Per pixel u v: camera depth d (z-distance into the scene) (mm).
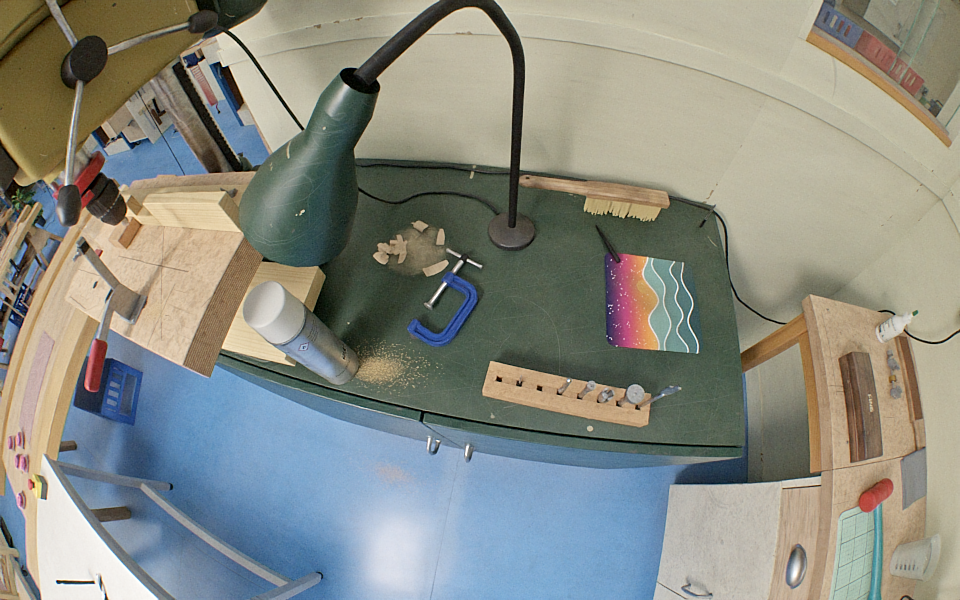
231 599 855
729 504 714
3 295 1609
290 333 354
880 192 493
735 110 502
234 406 1298
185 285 285
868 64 298
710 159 618
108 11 116
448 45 517
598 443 480
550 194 710
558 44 487
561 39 470
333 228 287
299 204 250
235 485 1125
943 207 382
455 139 715
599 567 1023
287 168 235
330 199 263
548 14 439
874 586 231
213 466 1153
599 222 674
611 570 1013
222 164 419
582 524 1110
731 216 738
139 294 277
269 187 242
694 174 664
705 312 578
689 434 476
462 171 745
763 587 451
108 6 112
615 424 490
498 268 622
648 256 636
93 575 292
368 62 196
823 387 488
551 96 584
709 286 604
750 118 504
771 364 1195
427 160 782
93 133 2268
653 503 1132
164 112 2510
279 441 1239
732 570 583
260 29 472
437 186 723
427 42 514
